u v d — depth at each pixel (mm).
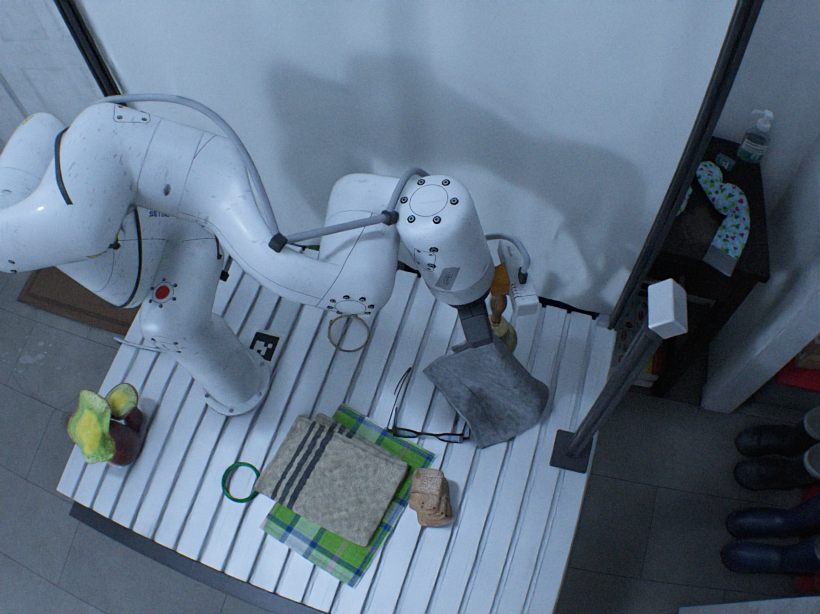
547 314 1040
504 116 717
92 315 2164
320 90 772
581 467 894
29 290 2252
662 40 541
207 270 788
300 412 987
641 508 1694
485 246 589
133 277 676
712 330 1431
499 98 694
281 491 905
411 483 914
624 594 1570
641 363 575
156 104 896
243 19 698
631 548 1637
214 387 912
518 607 809
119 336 2123
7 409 2001
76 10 719
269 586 849
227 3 677
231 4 678
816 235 1197
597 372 981
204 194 501
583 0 535
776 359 1433
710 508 1664
